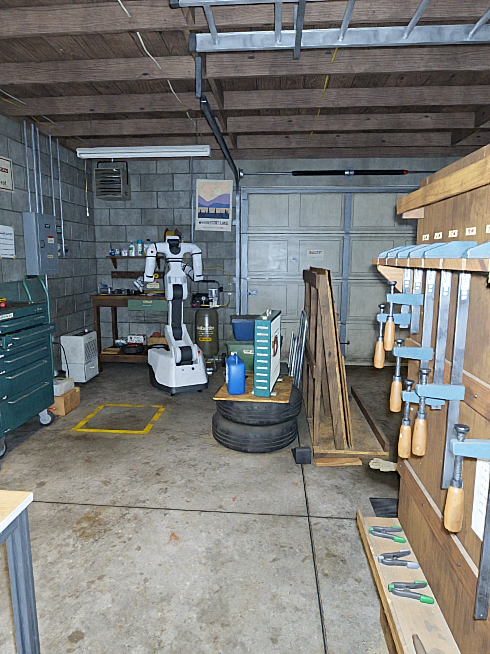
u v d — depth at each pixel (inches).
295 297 197.90
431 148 186.18
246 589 64.64
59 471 100.21
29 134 146.81
